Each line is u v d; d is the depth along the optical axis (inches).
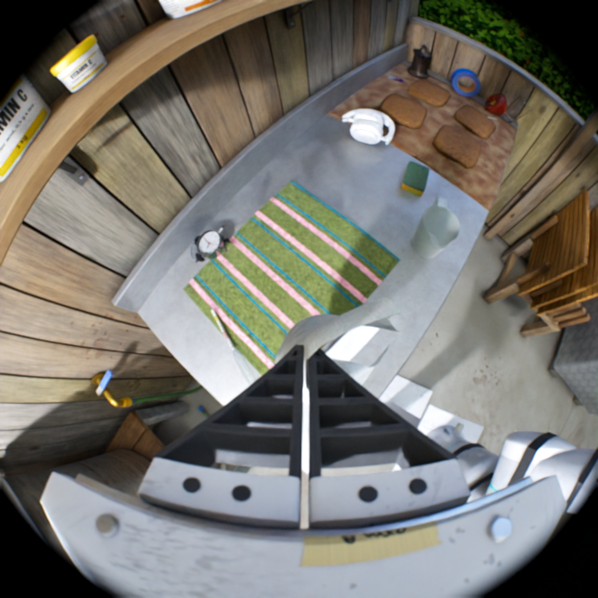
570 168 25.49
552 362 46.55
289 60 20.09
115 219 18.16
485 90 28.80
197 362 23.89
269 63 18.79
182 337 24.64
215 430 2.60
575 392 38.21
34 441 17.97
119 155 14.69
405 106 28.66
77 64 5.04
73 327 19.58
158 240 23.15
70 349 20.34
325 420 3.18
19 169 5.43
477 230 24.31
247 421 3.23
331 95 27.86
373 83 31.63
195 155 21.14
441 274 23.61
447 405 49.63
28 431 16.70
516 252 49.29
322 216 26.08
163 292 26.05
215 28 6.55
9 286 11.27
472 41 22.23
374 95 30.73
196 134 19.47
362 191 26.60
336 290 24.10
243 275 25.36
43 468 20.42
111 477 23.96
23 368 14.73
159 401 47.09
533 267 38.11
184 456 2.37
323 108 28.82
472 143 26.31
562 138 22.78
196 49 12.68
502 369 49.61
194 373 23.66
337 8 16.83
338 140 28.75
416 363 52.88
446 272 23.61
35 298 14.07
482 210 24.82
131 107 12.71
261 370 23.02
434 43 27.06
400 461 2.67
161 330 25.05
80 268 17.40
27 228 10.89
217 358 23.81
